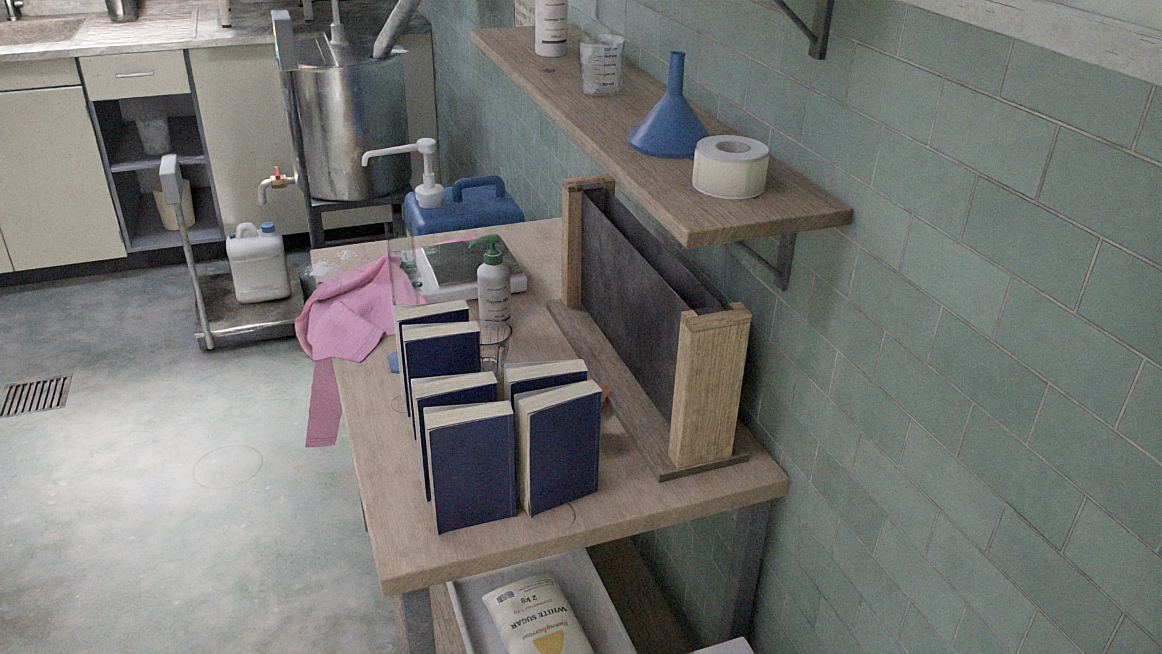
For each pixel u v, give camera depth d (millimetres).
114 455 2483
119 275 3402
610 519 1196
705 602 1667
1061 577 822
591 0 1725
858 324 1066
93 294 3270
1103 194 715
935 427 961
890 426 1038
